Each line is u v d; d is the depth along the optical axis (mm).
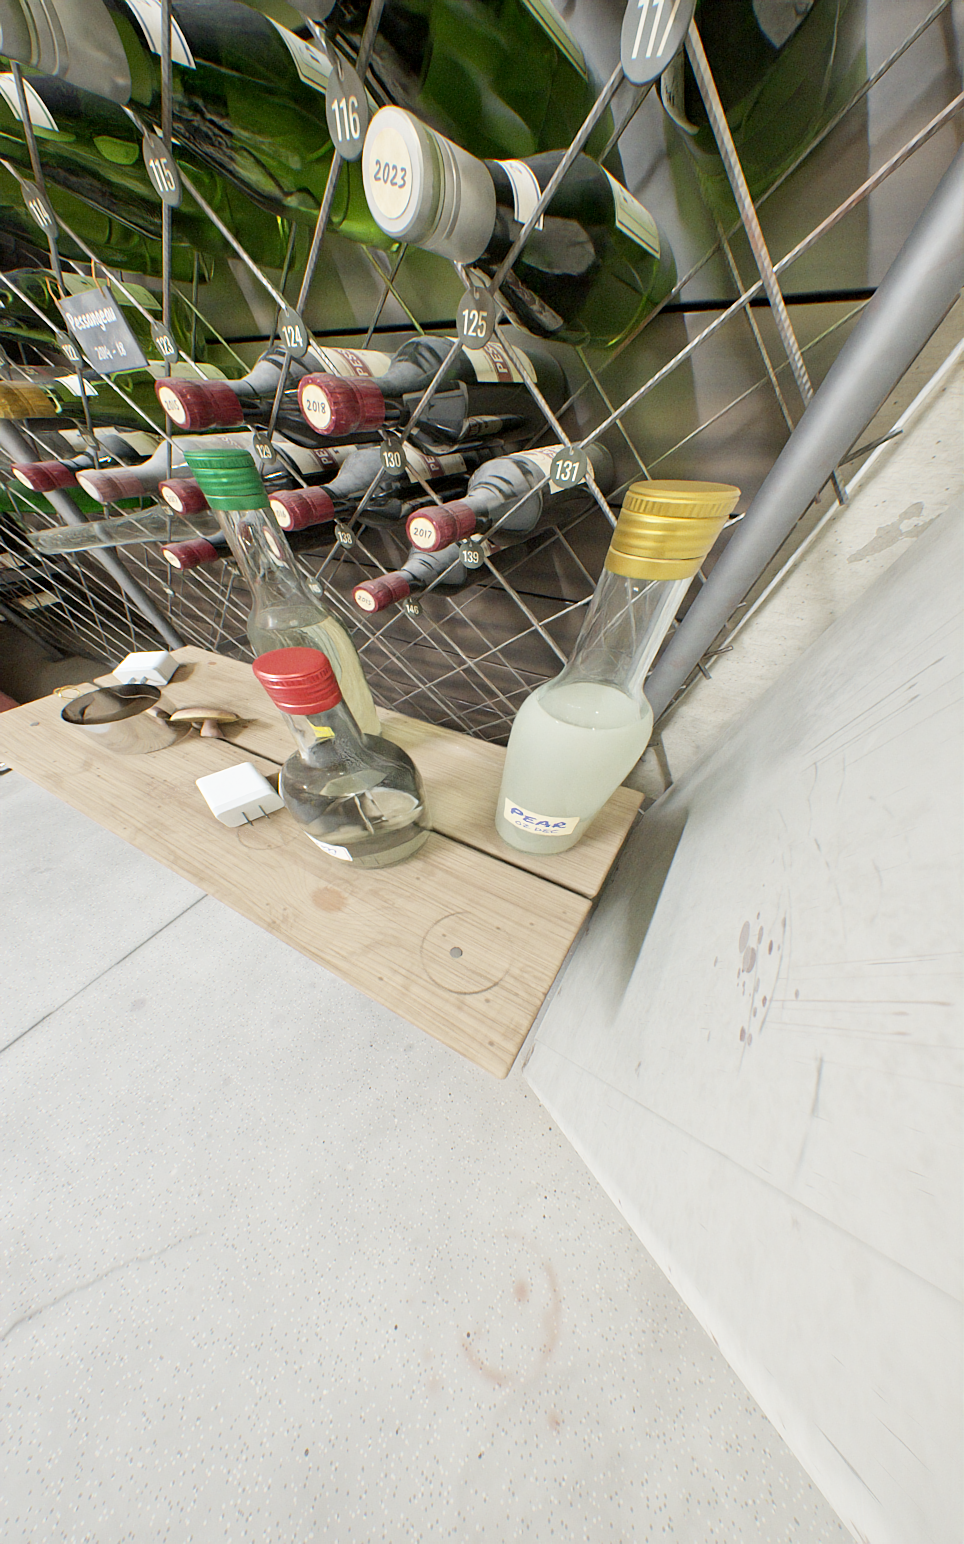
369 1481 310
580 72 219
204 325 466
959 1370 67
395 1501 304
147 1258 390
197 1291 376
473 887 263
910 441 324
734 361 306
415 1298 374
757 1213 113
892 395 311
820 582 425
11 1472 311
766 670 527
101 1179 430
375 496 342
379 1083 493
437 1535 295
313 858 279
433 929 242
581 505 370
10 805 830
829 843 183
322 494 314
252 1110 473
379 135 140
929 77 204
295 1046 521
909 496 348
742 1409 334
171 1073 499
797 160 222
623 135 254
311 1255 392
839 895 158
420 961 227
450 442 295
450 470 385
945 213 123
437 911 250
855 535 384
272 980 581
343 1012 551
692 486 99
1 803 834
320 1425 327
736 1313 103
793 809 232
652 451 371
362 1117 469
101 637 1436
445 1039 200
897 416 317
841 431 167
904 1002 111
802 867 191
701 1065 174
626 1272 386
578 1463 316
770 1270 102
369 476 332
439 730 391
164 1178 431
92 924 641
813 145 217
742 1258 110
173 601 1074
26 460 473
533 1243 399
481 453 416
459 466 393
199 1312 367
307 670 140
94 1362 347
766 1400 89
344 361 323
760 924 196
